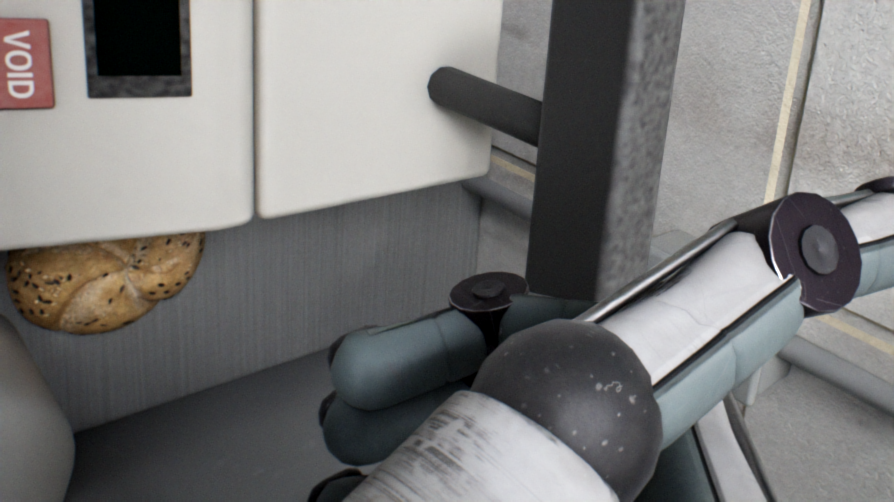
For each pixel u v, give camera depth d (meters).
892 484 0.496
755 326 0.098
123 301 0.484
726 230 0.111
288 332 0.633
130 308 0.490
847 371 0.476
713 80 0.551
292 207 0.396
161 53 0.336
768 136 0.526
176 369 0.575
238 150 0.368
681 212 0.585
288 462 0.564
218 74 0.352
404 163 0.437
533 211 0.377
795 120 0.515
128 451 0.556
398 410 0.140
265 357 0.625
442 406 0.084
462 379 0.147
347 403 0.138
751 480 0.099
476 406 0.081
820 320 0.517
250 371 0.619
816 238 0.108
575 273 0.362
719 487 0.094
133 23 0.328
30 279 0.454
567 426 0.080
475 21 0.445
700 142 0.565
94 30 0.322
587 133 0.345
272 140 0.379
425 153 0.446
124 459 0.548
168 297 0.515
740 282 0.102
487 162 0.482
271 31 0.364
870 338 0.497
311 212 0.619
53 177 0.332
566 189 0.359
